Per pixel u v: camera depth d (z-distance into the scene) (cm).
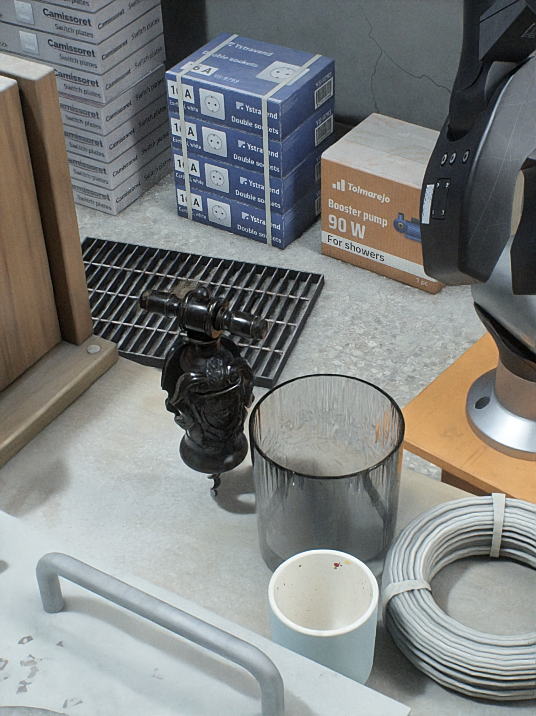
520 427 92.7
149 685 49.7
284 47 227.4
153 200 244.8
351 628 59.6
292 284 218.2
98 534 73.7
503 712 63.4
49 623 52.3
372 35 231.1
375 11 227.8
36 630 52.0
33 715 48.1
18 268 78.4
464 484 98.5
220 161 226.1
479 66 64.1
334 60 223.3
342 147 216.9
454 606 68.7
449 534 68.9
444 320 212.3
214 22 249.3
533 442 92.2
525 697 63.1
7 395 81.3
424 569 66.8
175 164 232.6
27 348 81.9
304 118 220.5
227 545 72.7
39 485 77.0
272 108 212.5
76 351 84.6
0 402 80.7
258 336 65.5
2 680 50.1
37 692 49.6
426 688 64.6
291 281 222.4
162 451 79.0
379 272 222.5
